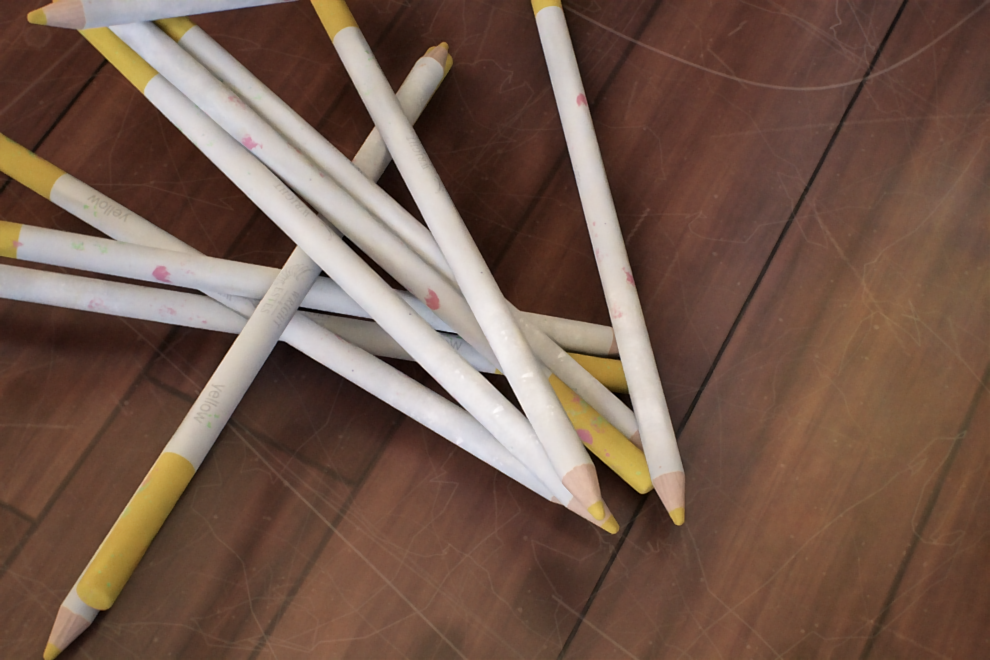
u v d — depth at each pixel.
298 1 0.469
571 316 0.425
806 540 0.399
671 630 0.388
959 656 0.387
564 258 0.433
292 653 0.382
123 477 0.400
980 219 0.444
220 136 0.393
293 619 0.385
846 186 0.447
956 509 0.404
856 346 0.424
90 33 0.405
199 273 0.388
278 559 0.392
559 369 0.399
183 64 0.390
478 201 0.441
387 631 0.385
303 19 0.467
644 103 0.457
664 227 0.439
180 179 0.440
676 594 0.392
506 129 0.452
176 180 0.440
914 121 0.458
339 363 0.394
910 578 0.396
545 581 0.392
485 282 0.383
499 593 0.390
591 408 0.396
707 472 0.407
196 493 0.399
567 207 0.441
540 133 0.452
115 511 0.396
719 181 0.446
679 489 0.386
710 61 0.465
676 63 0.464
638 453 0.396
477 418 0.370
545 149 0.449
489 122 0.453
